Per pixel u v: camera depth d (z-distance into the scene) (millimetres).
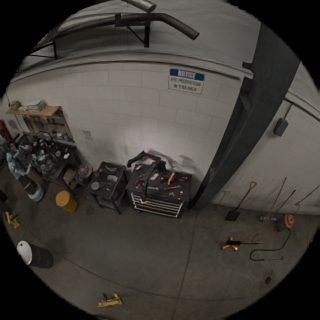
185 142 1988
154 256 2348
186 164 2316
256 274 1964
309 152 1420
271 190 2282
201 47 1158
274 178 2033
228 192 2630
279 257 2086
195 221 2825
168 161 2365
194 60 1168
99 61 1306
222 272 2109
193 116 1659
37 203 2695
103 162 2639
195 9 827
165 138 2020
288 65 535
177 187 2188
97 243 2397
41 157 2405
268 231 2581
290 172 1823
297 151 1505
